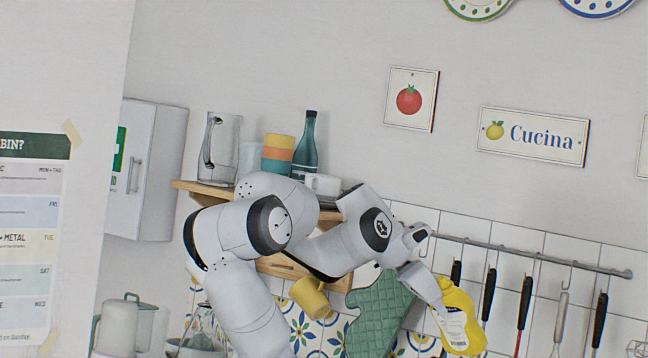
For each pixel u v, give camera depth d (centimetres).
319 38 455.8
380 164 441.9
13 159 240.9
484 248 420.1
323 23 455.2
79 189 251.2
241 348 331.2
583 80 405.8
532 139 412.9
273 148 441.3
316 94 455.7
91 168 252.3
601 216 401.5
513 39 418.4
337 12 452.4
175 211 485.4
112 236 500.8
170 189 482.6
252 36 470.3
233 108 473.6
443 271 427.3
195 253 333.0
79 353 255.9
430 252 430.0
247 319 327.3
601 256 399.9
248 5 471.7
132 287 495.0
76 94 248.0
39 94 242.9
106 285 501.6
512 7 418.9
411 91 435.5
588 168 404.1
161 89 490.8
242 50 472.4
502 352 415.7
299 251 357.1
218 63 477.7
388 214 369.9
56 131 246.2
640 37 396.7
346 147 448.9
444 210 428.8
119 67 253.4
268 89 466.1
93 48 249.1
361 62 446.9
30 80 241.2
